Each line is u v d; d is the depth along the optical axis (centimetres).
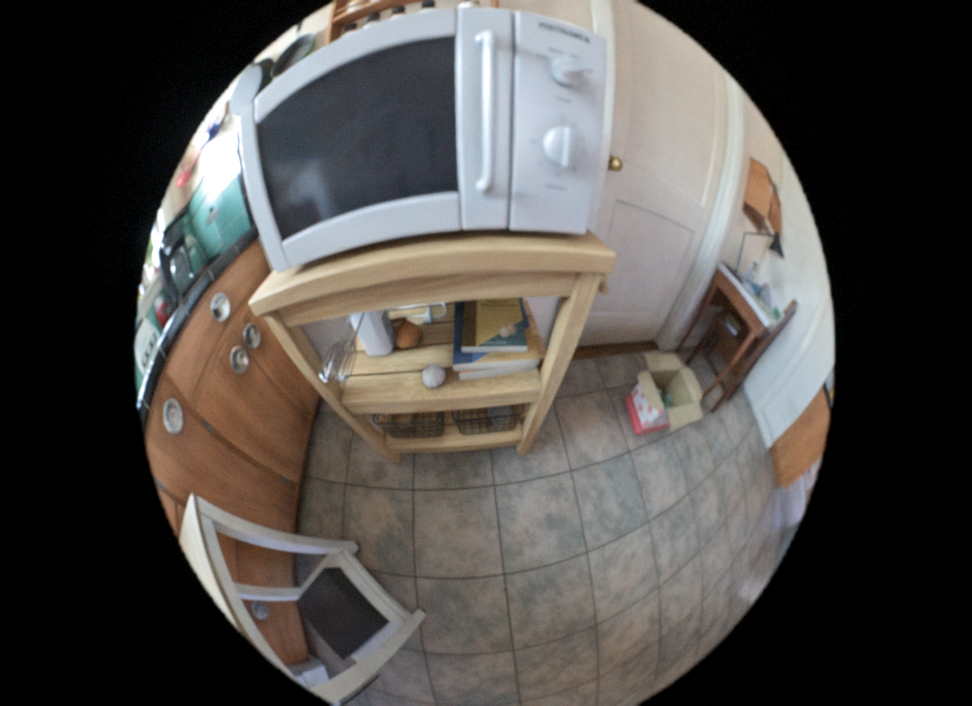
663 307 107.1
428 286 28.3
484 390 49.4
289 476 57.4
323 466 78.0
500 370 50.8
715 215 55.0
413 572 55.7
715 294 85.9
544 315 93.9
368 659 10.9
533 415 59.2
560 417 97.9
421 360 54.7
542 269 26.2
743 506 41.3
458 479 80.9
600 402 102.0
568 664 25.1
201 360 21.9
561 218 23.3
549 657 29.8
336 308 28.1
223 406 30.4
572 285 30.4
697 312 100.8
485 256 24.3
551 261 25.4
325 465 78.5
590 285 29.6
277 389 60.6
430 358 55.1
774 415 51.6
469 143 16.5
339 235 21.0
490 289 29.8
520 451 82.2
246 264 40.5
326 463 79.2
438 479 80.6
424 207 21.0
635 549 55.2
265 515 36.2
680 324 105.5
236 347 38.7
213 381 27.0
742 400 89.5
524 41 7.5
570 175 19.3
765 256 52.3
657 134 40.1
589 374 113.2
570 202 21.7
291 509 51.8
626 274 91.1
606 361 118.8
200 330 21.4
